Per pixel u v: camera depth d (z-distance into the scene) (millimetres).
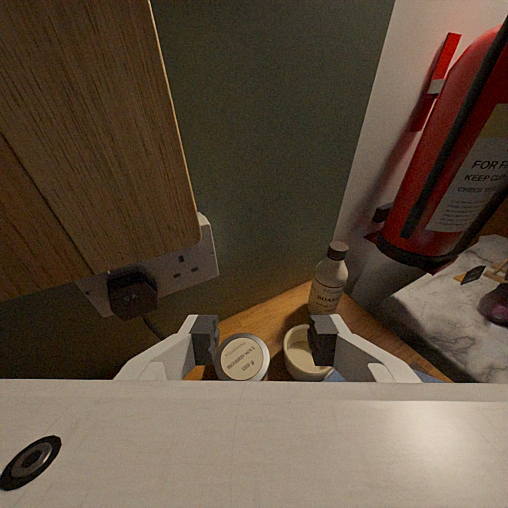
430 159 362
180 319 357
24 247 145
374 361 72
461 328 559
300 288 486
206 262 266
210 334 90
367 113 343
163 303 319
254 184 284
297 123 266
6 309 219
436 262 441
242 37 193
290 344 363
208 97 205
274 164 282
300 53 224
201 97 202
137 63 128
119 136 140
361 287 772
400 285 1024
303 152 295
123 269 216
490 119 293
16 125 117
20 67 108
